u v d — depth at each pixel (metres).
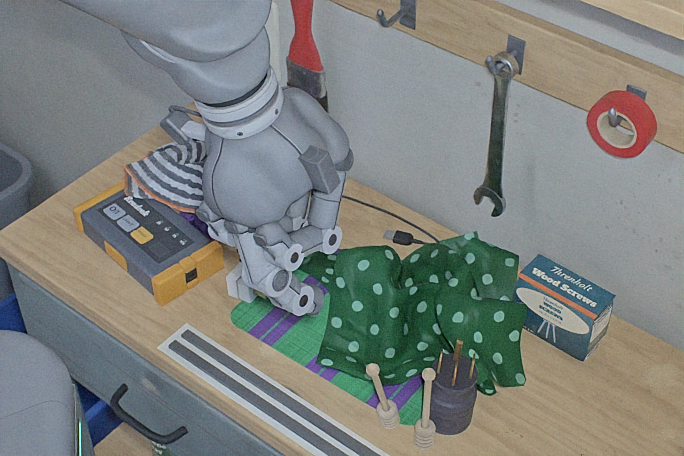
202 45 0.674
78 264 1.230
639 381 1.108
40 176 1.959
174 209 1.297
